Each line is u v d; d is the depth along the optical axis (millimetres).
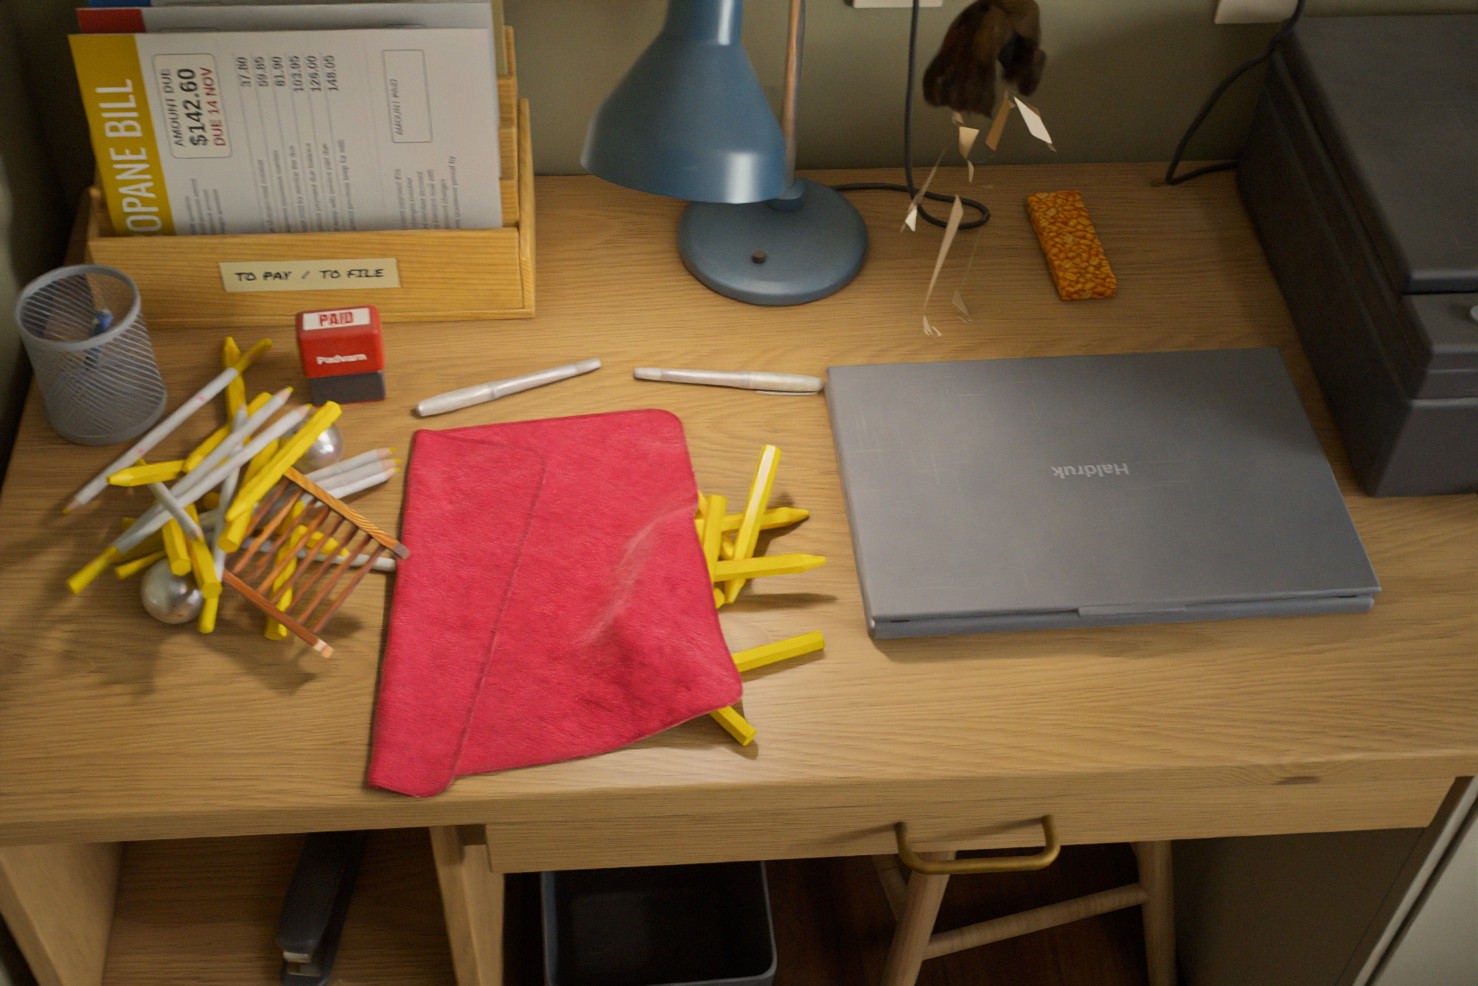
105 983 1361
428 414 1299
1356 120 1302
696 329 1374
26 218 1386
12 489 1245
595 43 1419
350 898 1409
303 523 1232
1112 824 1192
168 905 1406
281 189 1309
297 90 1261
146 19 1252
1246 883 1646
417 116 1280
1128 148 1534
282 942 1327
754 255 1394
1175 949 1786
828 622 1187
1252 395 1301
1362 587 1182
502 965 1549
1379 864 1356
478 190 1322
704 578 1164
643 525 1230
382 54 1248
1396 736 1138
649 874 1863
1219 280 1429
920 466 1244
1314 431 1279
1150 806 1179
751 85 1055
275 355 1342
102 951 1368
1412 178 1258
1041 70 1217
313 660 1154
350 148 1292
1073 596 1170
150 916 1400
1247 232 1470
